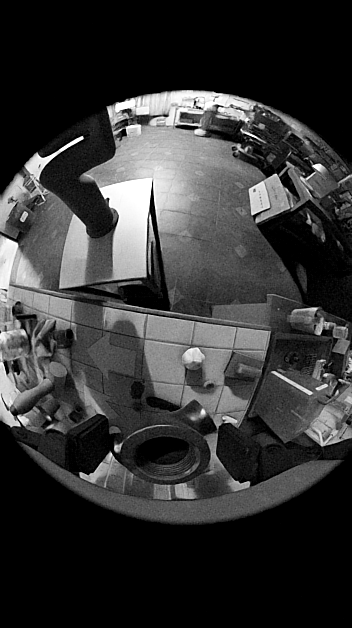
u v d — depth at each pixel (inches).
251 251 49.66
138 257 13.89
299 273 53.83
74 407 9.52
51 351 9.69
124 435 2.12
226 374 11.87
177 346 12.01
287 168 25.02
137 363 11.52
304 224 46.03
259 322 18.47
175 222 45.58
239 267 48.83
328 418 8.05
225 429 2.31
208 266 47.20
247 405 13.13
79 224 12.56
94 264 13.15
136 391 11.44
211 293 47.33
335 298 60.95
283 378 12.89
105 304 11.11
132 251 13.78
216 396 12.55
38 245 35.53
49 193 32.70
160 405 10.82
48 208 34.58
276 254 51.61
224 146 49.87
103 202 9.50
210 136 47.06
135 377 11.48
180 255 45.89
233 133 42.11
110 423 10.88
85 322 10.82
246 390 13.04
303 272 54.40
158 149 43.48
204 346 12.33
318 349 17.87
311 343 17.39
